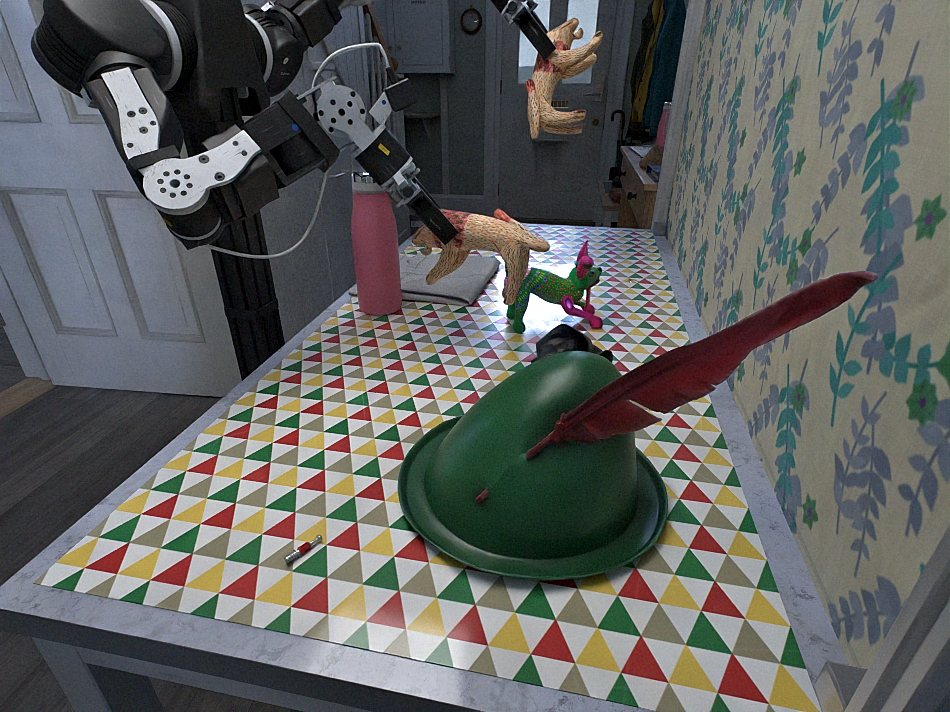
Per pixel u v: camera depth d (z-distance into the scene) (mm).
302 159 613
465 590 403
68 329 2069
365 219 789
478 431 450
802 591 405
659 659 356
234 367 2038
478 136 4523
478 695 337
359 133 637
